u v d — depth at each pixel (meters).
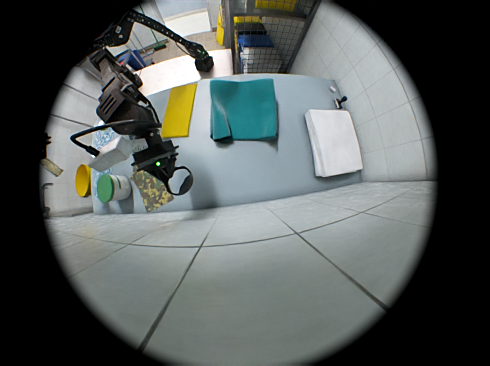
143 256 0.120
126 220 0.314
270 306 0.055
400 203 0.124
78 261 0.074
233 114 0.443
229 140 0.446
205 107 0.456
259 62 0.829
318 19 0.345
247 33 0.876
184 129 0.448
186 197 0.442
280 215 0.246
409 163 0.216
